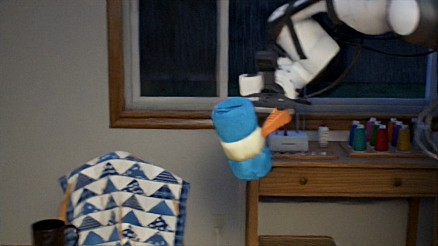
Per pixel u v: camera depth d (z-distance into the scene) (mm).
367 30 1137
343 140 2836
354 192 2459
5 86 2803
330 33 1350
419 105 2889
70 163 2870
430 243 2930
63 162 2870
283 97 1257
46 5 2730
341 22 1180
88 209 1774
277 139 2552
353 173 2435
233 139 1136
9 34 2756
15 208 2916
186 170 2871
